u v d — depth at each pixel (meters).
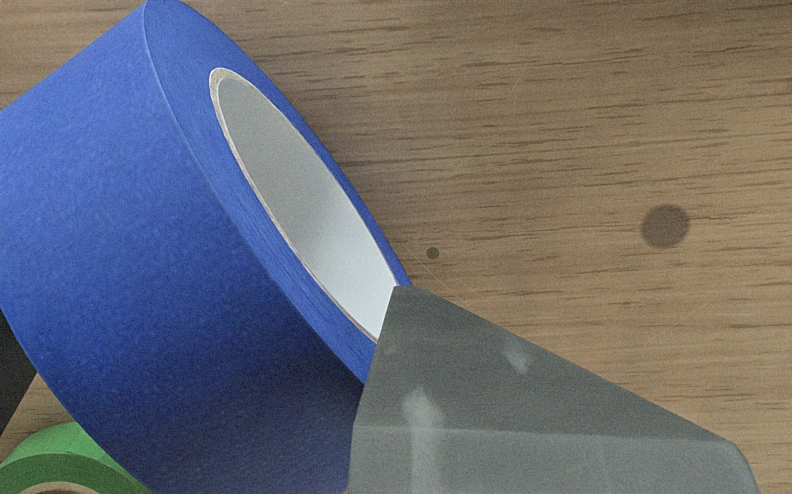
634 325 0.238
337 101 0.217
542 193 0.225
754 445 0.251
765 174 0.222
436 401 0.054
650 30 0.210
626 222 0.227
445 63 0.213
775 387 0.244
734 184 0.223
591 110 0.217
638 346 0.240
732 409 0.247
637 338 0.240
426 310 0.102
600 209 0.226
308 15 0.210
